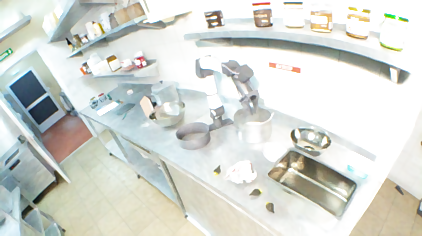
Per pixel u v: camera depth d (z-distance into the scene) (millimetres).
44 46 2160
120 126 1671
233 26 700
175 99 1544
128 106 1854
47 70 4634
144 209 2306
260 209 842
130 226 2242
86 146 3734
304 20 474
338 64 583
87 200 2749
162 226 2108
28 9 1584
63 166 3632
